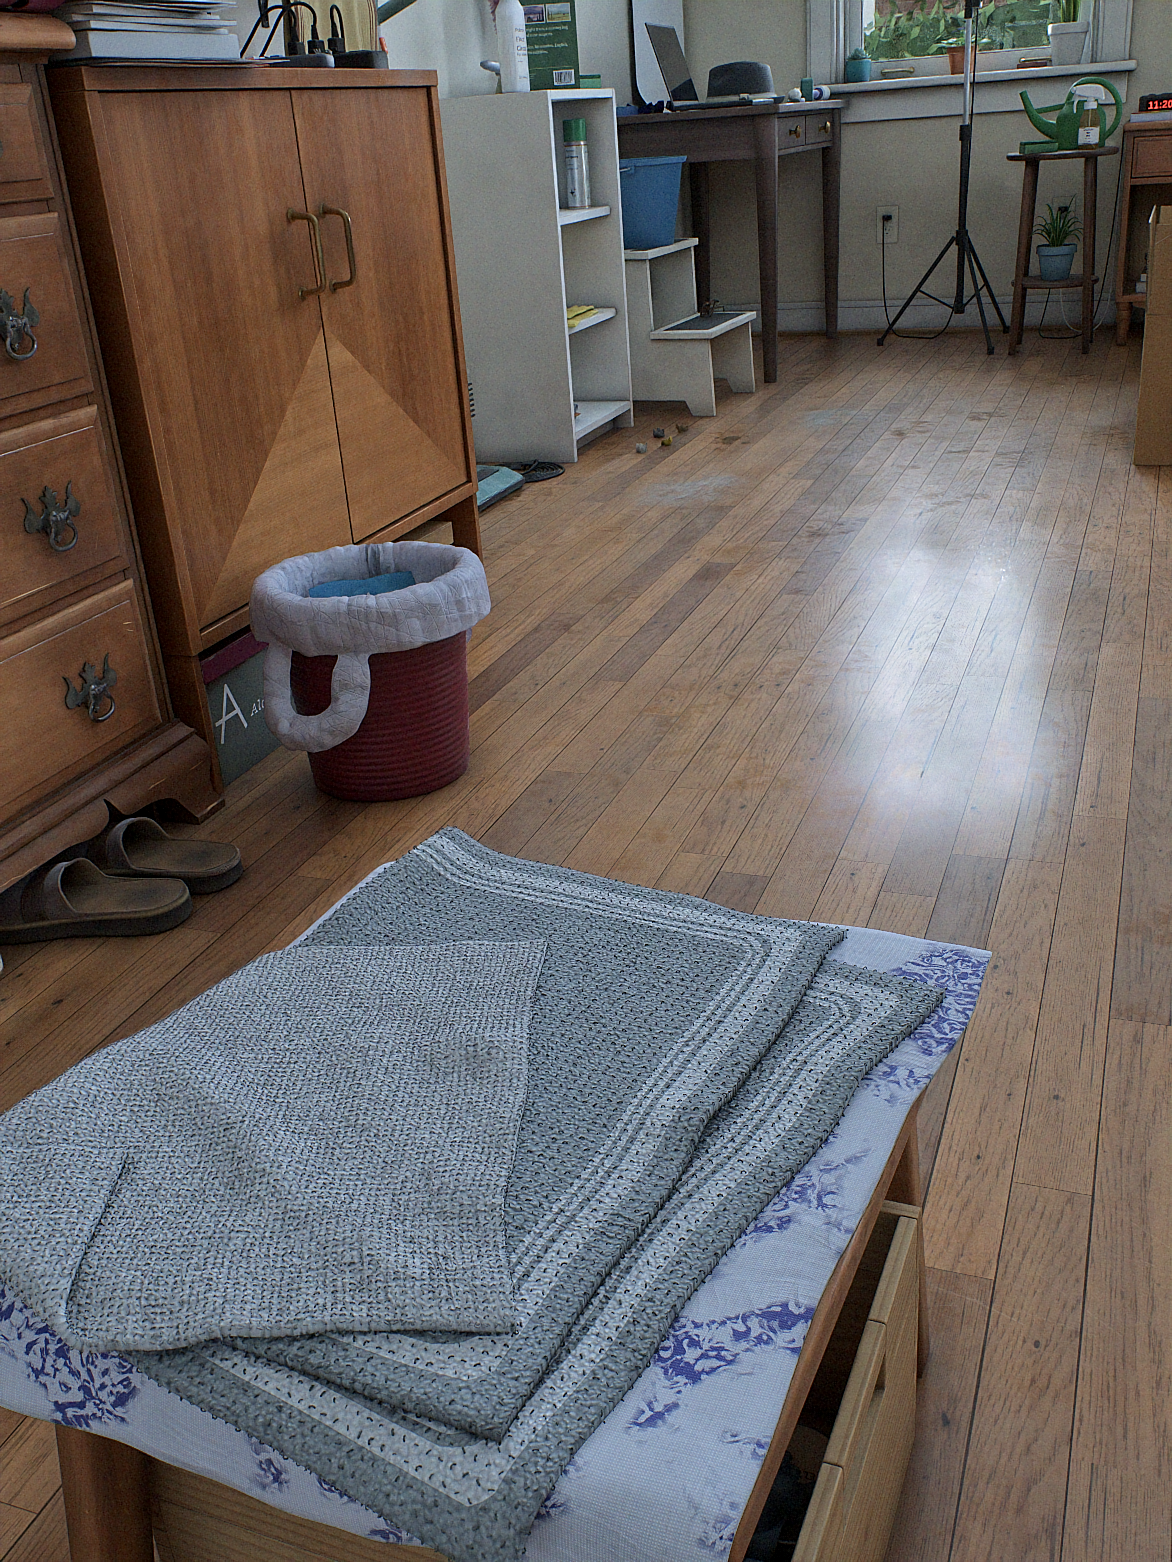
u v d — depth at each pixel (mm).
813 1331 565
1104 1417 878
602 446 3607
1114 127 4200
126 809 1619
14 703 1472
